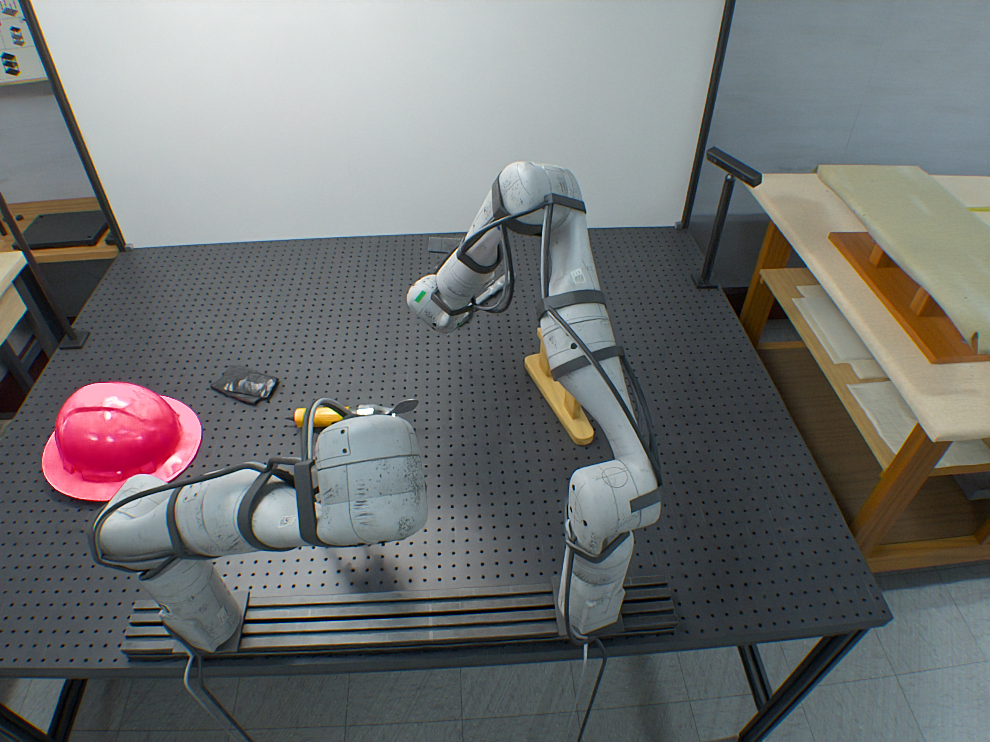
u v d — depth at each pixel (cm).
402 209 186.7
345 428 52.9
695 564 111.3
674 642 101.4
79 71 152.5
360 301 167.8
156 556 66.9
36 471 126.2
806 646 175.3
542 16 152.5
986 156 234.6
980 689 163.6
